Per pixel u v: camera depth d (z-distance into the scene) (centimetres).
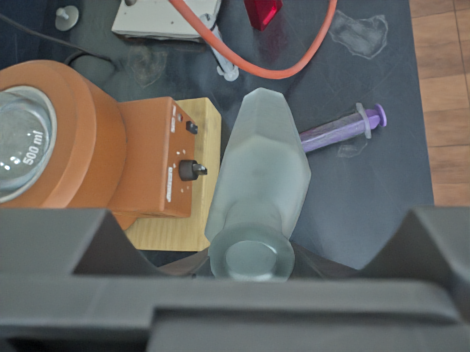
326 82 45.3
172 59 54.1
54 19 65.0
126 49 57.6
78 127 28.6
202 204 39.5
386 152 40.9
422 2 135.2
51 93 30.4
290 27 49.0
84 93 30.2
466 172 116.2
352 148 42.2
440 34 130.0
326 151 43.1
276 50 48.8
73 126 28.7
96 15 61.8
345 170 41.9
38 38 64.4
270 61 48.6
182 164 34.9
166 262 46.1
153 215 36.3
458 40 127.5
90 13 62.4
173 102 34.5
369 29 45.3
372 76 43.6
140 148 33.4
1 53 56.5
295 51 47.8
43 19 65.8
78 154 28.3
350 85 44.2
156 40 56.0
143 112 34.4
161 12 54.0
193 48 53.3
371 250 38.8
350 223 40.2
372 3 46.0
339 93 44.4
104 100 33.0
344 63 45.2
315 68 46.3
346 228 40.2
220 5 53.8
